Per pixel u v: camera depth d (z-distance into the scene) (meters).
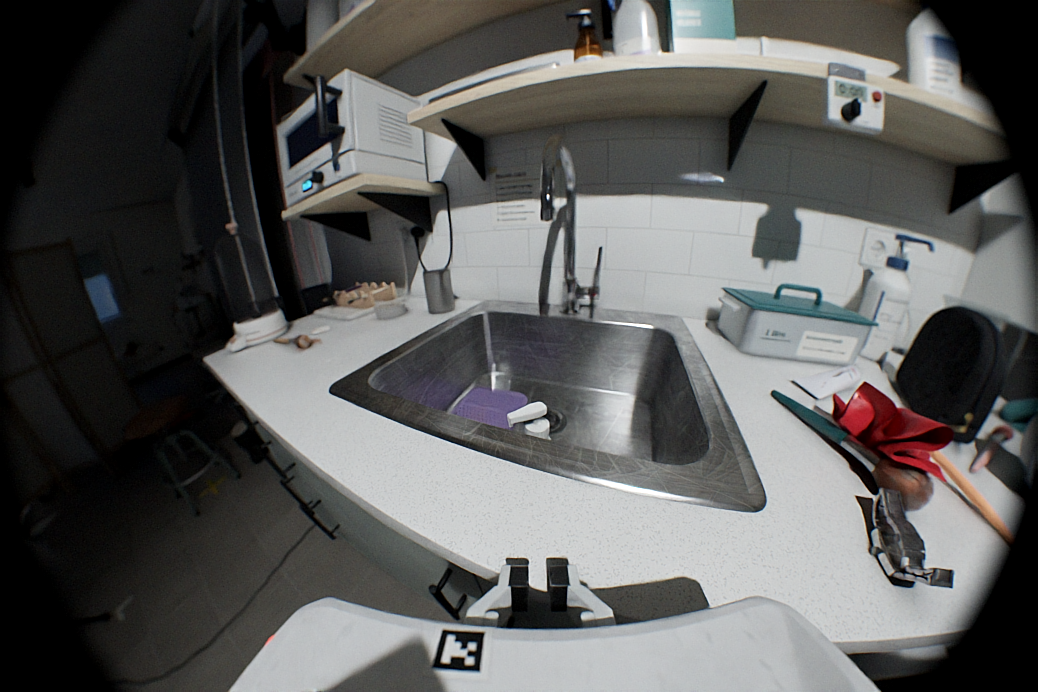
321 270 1.078
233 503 0.927
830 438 0.181
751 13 0.249
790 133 0.325
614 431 0.478
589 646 0.061
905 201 0.248
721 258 0.489
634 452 0.424
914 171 0.215
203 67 0.708
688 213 0.483
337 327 0.619
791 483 0.159
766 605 0.058
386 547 0.436
